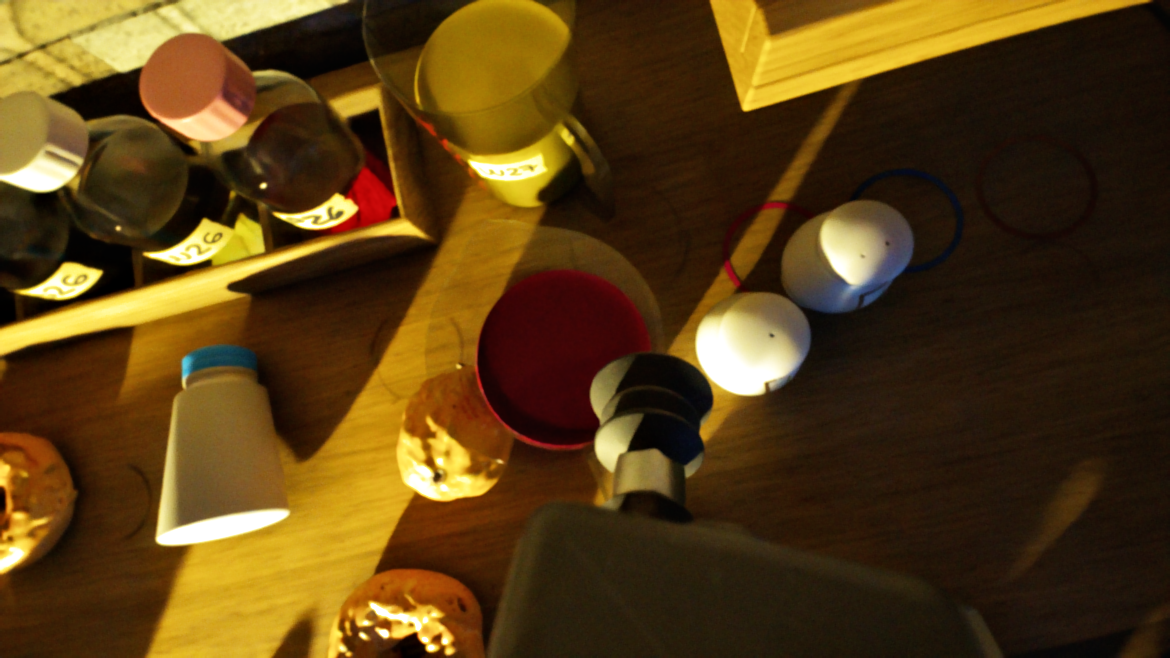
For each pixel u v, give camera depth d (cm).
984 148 31.7
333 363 35.1
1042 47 32.2
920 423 30.0
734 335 24.7
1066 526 28.4
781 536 30.1
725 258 32.7
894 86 33.0
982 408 29.8
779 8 14.5
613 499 8.0
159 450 35.7
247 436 30.7
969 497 29.2
